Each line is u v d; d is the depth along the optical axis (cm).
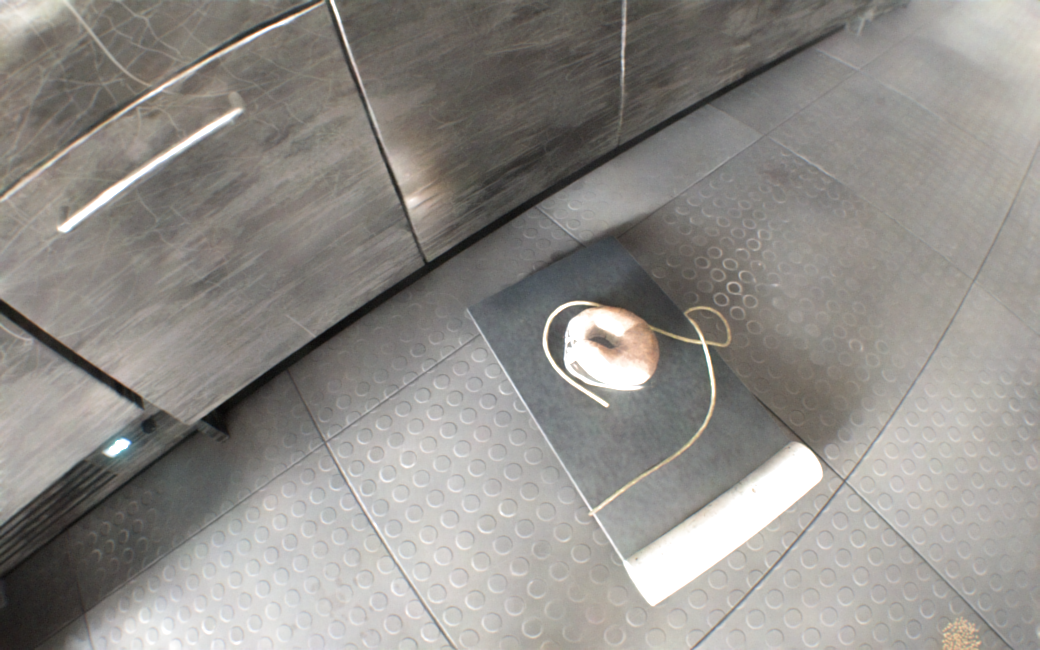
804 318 67.6
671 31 65.4
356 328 75.0
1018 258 68.4
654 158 89.7
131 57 28.6
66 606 52.1
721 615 47.8
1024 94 97.8
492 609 51.3
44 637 49.2
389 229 58.7
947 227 74.1
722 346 63.9
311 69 39.4
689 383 60.5
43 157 28.2
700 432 56.4
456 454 62.4
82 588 53.8
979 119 91.7
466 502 58.8
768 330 67.3
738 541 48.2
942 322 63.9
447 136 54.7
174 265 42.4
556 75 58.4
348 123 45.6
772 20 79.5
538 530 56.0
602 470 55.7
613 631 48.5
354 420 66.5
